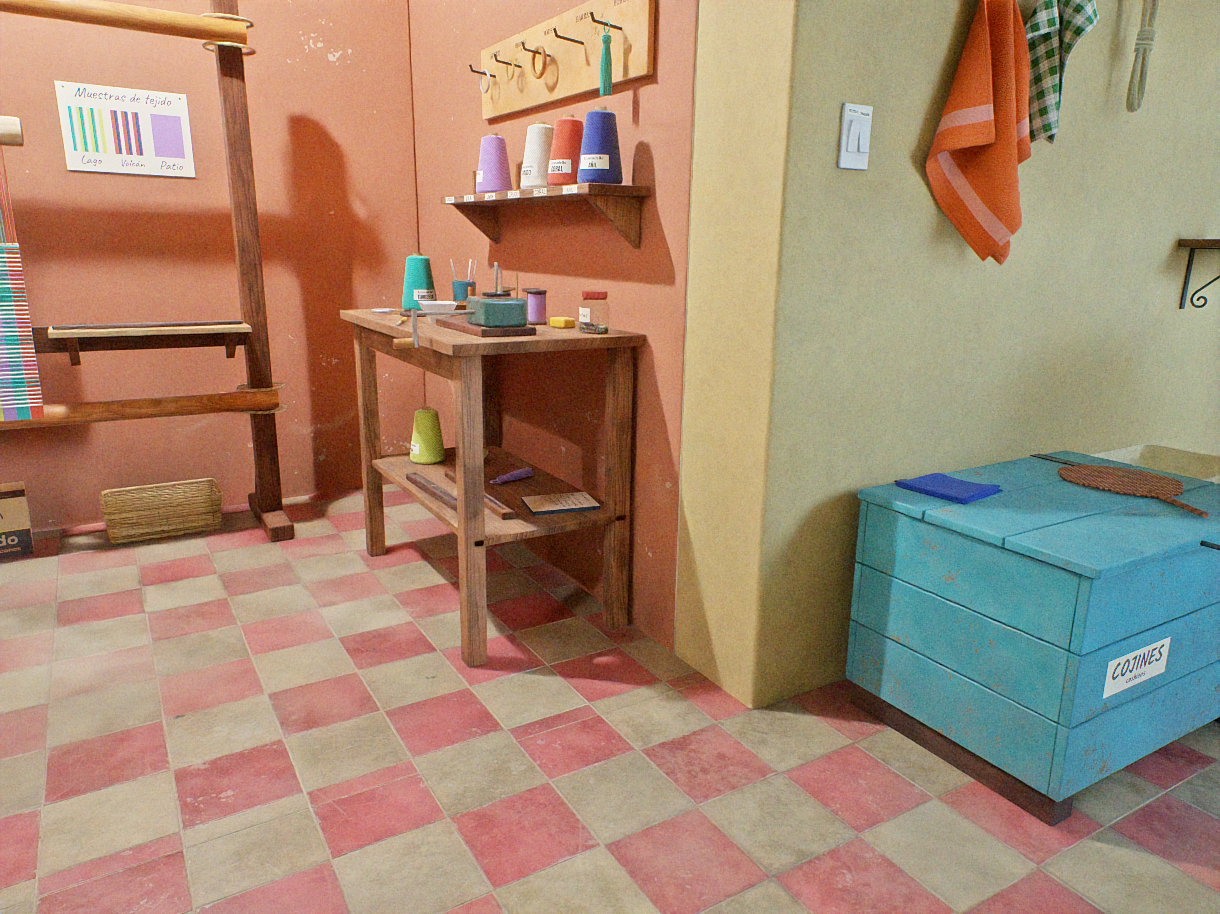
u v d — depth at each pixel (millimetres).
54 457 2870
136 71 2762
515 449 2786
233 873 1363
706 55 1741
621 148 2047
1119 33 2013
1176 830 1509
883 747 1727
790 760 1677
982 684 1577
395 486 3472
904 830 1486
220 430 3118
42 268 2743
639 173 1993
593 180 1929
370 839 1440
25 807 1516
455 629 2209
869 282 1762
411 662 2035
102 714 1805
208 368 3053
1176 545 1471
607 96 2075
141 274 2886
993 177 1744
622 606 2216
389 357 3387
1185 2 2121
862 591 1804
